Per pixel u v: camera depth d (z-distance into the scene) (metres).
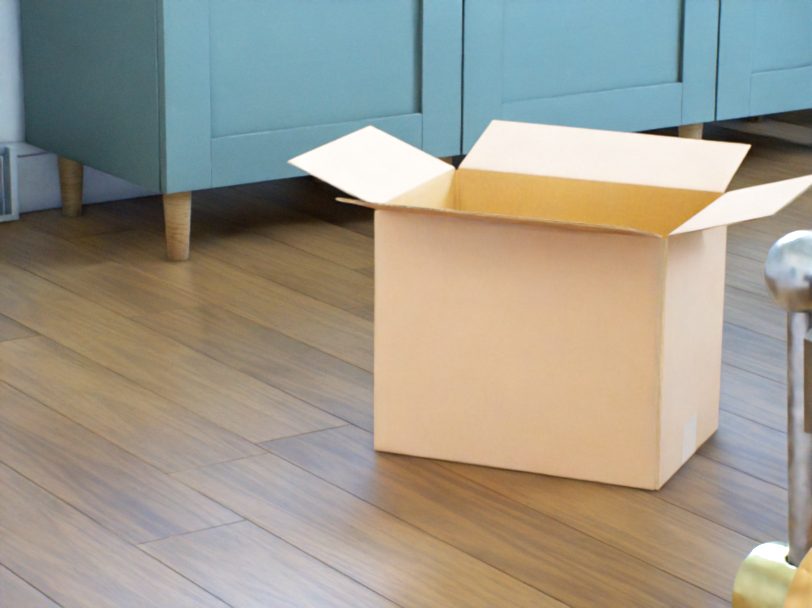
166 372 2.855
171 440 2.609
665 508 2.411
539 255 2.446
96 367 2.873
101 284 3.251
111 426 2.655
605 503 2.424
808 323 1.485
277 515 2.384
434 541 2.317
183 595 2.180
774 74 3.888
